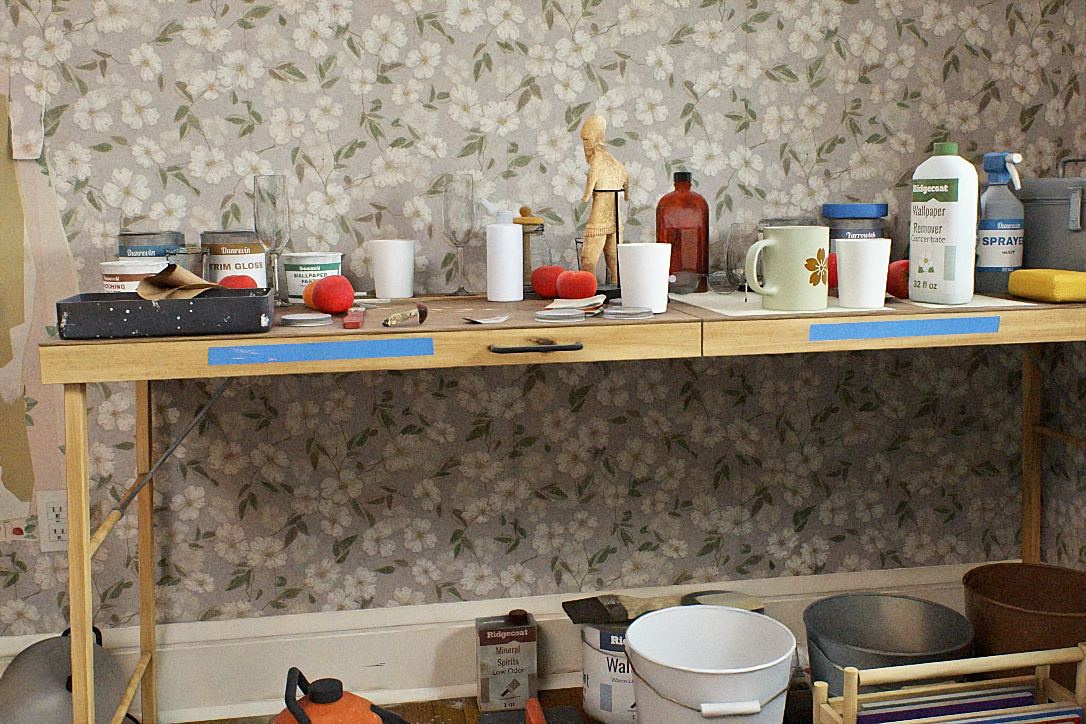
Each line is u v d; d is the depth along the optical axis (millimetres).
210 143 1997
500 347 1506
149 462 1981
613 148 2119
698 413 2226
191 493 2084
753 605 2109
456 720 2100
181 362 1467
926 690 1620
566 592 2237
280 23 1986
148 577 2009
